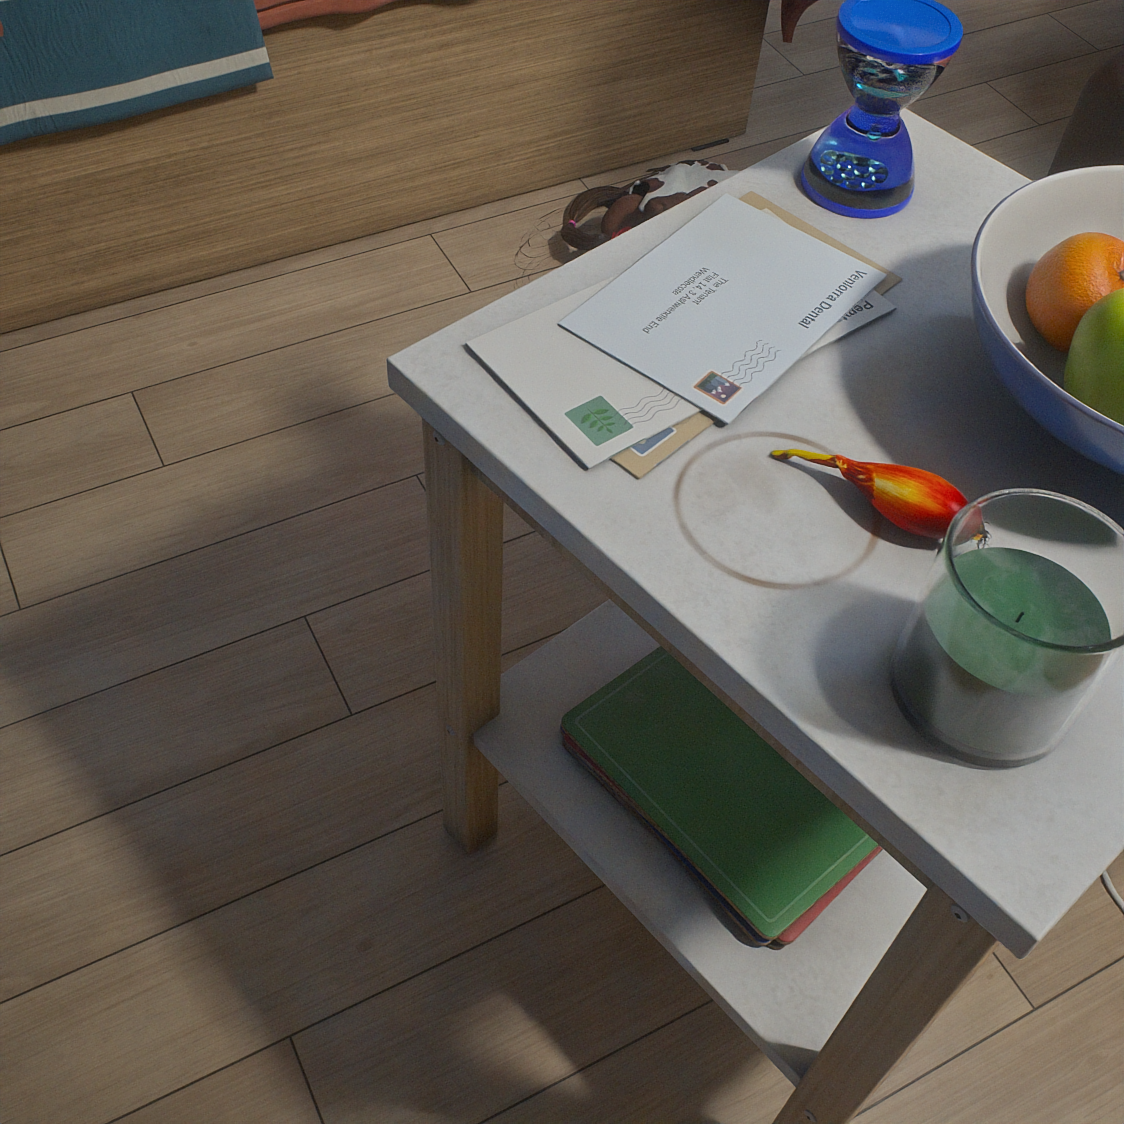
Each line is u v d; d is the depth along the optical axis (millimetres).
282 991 1000
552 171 1663
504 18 1462
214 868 1061
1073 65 1952
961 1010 1017
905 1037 632
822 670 556
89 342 1454
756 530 605
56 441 1355
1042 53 1970
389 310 1515
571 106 1601
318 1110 945
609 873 865
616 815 892
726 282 711
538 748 923
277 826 1088
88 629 1206
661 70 1628
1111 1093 982
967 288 728
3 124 1239
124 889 1046
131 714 1150
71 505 1301
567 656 975
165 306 1499
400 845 1083
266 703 1164
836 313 699
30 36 1192
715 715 920
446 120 1526
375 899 1051
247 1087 953
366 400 1418
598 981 1017
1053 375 655
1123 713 549
